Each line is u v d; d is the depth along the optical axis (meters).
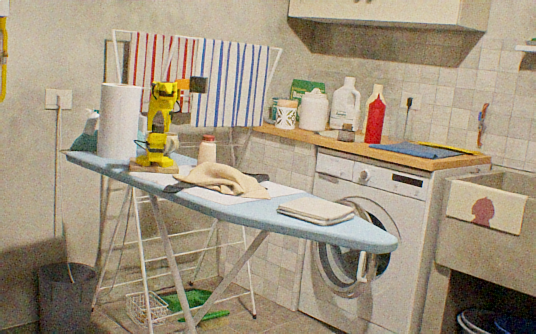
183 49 2.891
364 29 3.412
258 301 3.167
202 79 1.542
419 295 2.644
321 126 3.111
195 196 1.570
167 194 1.608
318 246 2.887
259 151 3.197
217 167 1.712
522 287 2.304
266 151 3.163
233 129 3.323
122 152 1.938
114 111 1.907
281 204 1.497
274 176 3.133
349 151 2.769
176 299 3.068
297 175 3.027
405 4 2.892
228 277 1.772
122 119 1.917
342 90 3.332
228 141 2.994
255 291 3.270
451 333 2.674
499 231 2.349
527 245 2.280
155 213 1.898
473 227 2.420
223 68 2.509
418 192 2.573
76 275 2.688
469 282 2.707
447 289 2.553
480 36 2.962
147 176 1.738
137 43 2.696
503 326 2.552
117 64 2.589
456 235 2.472
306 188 2.992
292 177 3.050
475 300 2.801
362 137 3.060
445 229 2.504
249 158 3.250
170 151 2.021
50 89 2.514
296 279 3.066
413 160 2.549
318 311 2.988
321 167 2.890
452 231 2.483
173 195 1.592
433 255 2.665
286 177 3.078
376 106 2.825
